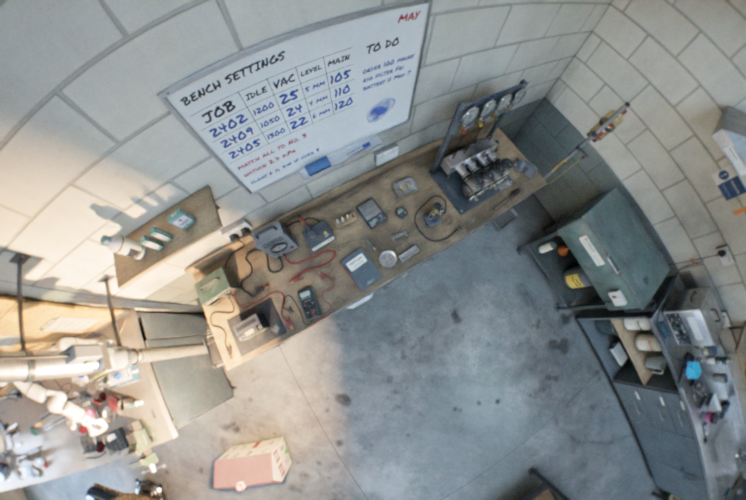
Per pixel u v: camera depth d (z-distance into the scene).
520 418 1.792
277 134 0.838
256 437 1.748
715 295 1.034
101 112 0.423
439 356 1.986
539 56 1.197
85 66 0.323
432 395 1.883
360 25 0.617
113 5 0.271
